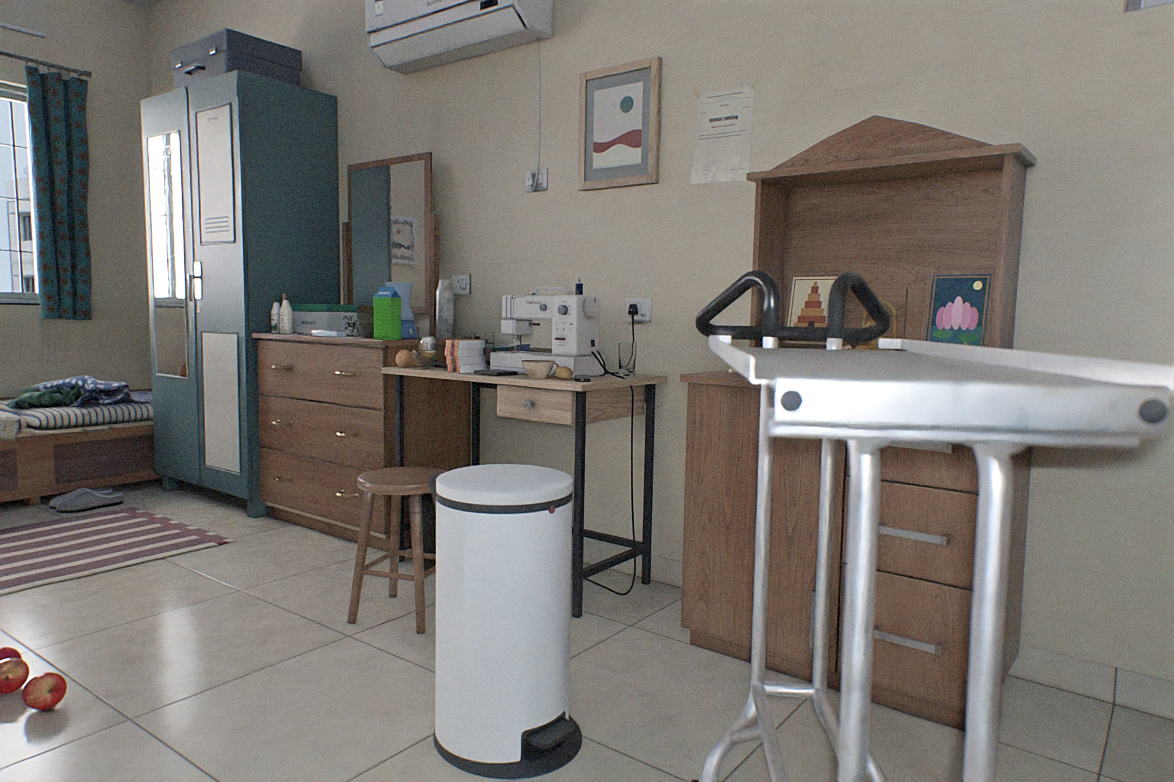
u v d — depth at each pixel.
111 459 4.013
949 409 0.648
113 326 4.837
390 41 3.252
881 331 1.550
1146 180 1.922
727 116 2.570
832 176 2.223
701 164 2.634
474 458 3.310
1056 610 2.092
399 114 3.543
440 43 3.132
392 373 2.913
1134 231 1.941
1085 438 0.670
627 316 2.848
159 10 4.782
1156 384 0.633
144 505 3.834
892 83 2.256
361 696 1.976
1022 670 2.146
